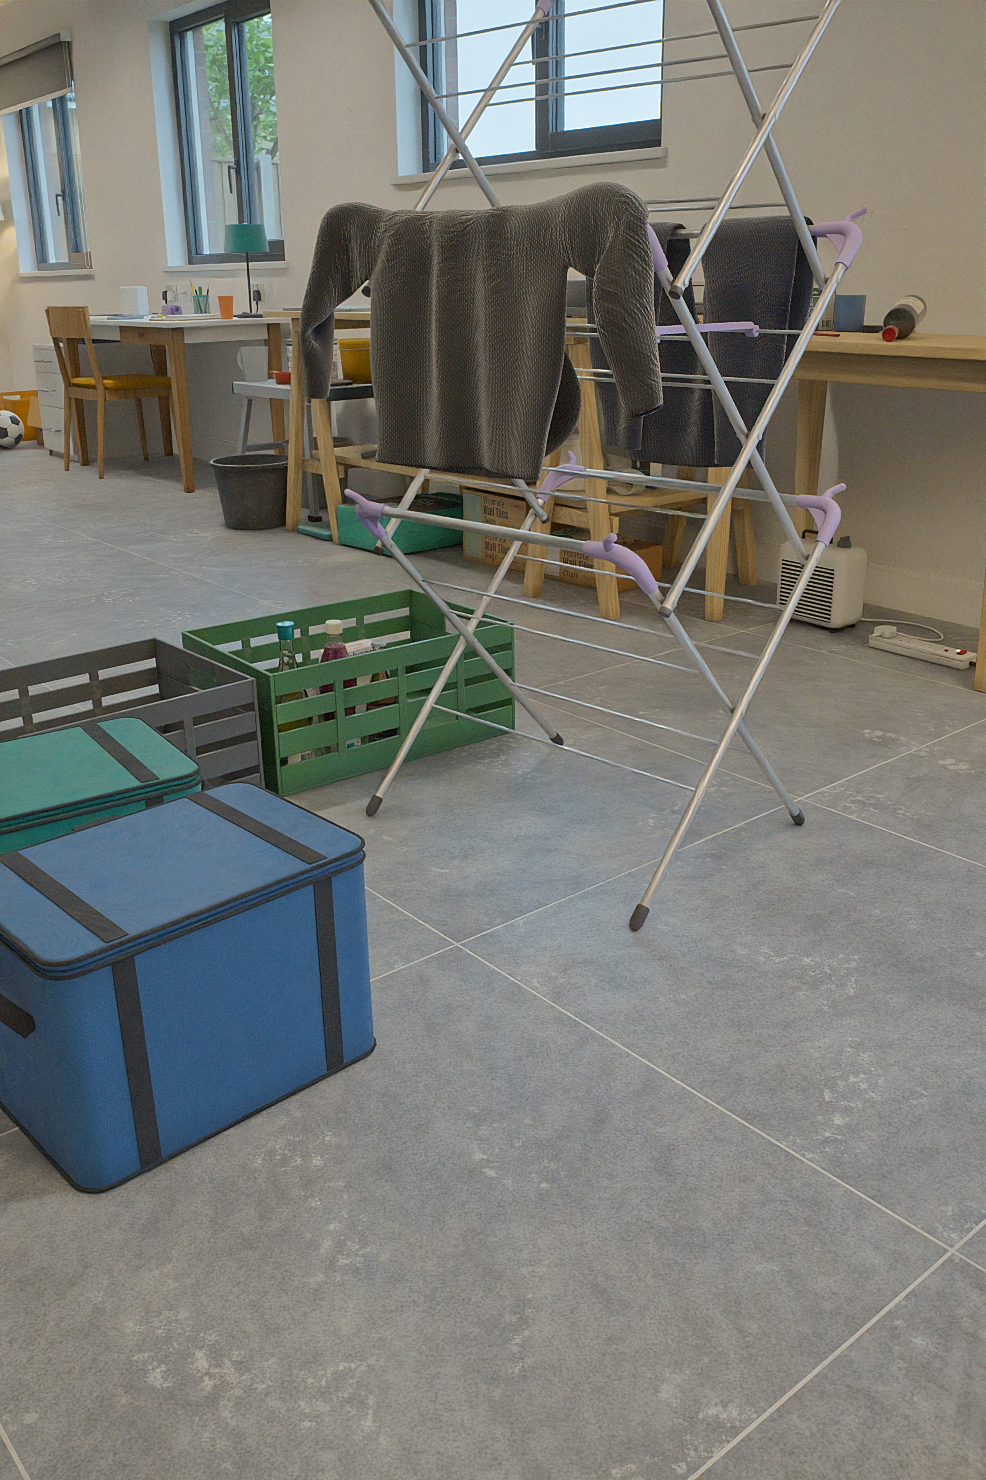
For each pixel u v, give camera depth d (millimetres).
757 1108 1429
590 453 3350
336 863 1421
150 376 6116
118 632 3381
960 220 3113
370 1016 1528
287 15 5114
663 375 1901
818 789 2307
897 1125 1395
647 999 1648
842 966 1719
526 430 1610
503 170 4309
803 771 2390
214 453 6464
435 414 1757
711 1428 1027
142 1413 1045
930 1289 1166
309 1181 1321
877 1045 1541
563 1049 1544
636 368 1473
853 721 2651
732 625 3377
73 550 4413
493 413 1664
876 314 3360
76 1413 1044
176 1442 1018
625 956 1752
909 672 2969
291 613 2630
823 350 2886
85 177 6944
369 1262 1210
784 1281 1179
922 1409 1039
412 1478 986
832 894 1918
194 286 5930
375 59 4741
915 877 1968
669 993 1661
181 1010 1317
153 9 5945
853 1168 1329
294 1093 1458
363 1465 998
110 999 1251
